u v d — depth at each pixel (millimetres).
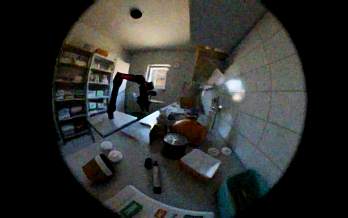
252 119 194
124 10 395
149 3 424
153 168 152
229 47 347
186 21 922
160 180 122
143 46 1942
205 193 77
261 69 146
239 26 148
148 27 1094
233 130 313
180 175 150
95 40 643
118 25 738
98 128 311
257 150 114
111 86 1450
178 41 1683
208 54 497
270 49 69
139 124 458
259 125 148
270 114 106
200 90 1743
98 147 135
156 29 1196
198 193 81
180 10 645
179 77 2225
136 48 2018
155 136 353
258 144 122
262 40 88
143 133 363
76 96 482
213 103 710
